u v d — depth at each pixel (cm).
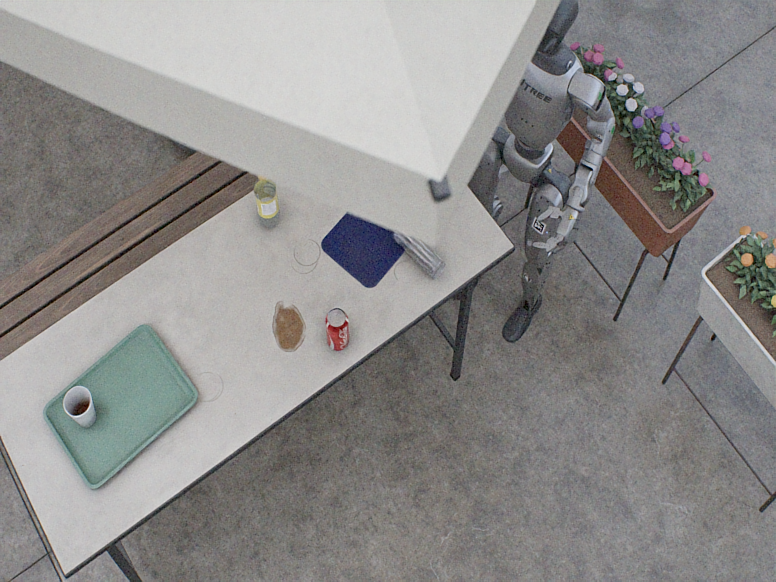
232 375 267.1
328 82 104.8
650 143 305.9
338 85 104.5
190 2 110.6
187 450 257.7
